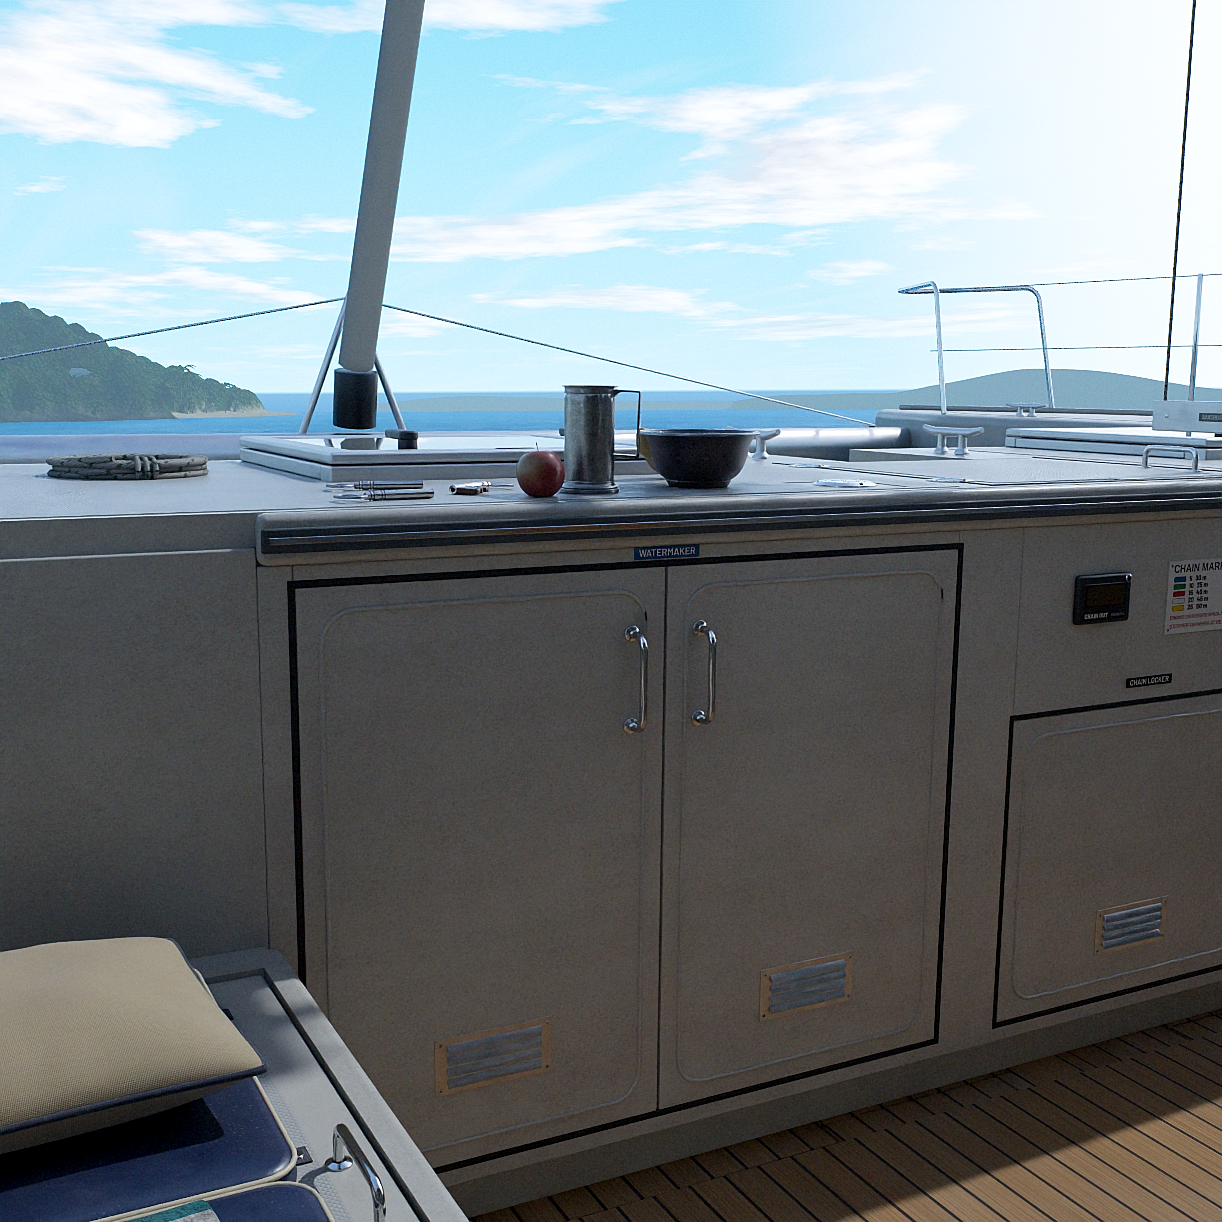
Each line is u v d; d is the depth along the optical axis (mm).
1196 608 2251
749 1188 1932
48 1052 1121
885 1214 1874
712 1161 2007
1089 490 2094
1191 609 2246
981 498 2000
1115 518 2128
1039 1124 2106
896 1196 1916
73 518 1473
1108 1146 2047
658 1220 1856
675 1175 1971
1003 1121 2113
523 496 1785
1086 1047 2362
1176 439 2865
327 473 2013
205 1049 1164
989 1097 2194
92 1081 1115
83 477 2007
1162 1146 2048
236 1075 1160
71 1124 1106
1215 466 2581
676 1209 1881
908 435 7108
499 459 2115
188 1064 1150
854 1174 1968
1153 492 2154
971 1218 1867
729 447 1915
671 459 1924
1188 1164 2001
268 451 2327
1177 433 3490
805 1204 1895
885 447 7032
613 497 1782
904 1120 2123
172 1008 1199
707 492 1875
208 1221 965
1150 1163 2003
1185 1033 2416
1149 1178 1965
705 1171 1981
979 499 1998
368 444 2554
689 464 1916
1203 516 2218
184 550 1528
